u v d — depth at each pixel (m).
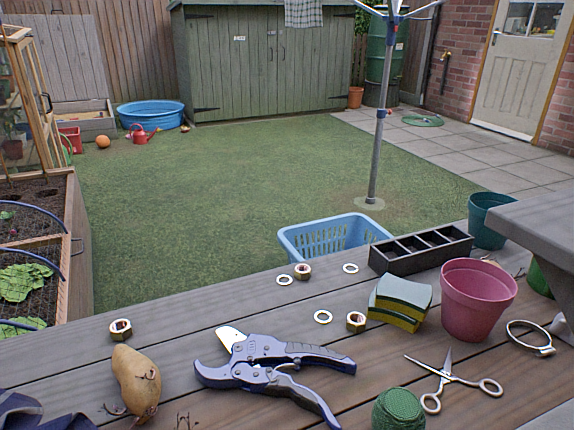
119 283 2.100
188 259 2.298
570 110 3.795
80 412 0.510
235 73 4.533
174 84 5.205
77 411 0.507
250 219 2.722
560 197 0.367
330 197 3.037
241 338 0.623
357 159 3.768
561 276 0.322
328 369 0.593
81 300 1.580
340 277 0.789
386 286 0.680
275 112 4.945
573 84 3.731
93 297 1.985
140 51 4.878
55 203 2.014
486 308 0.587
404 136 4.417
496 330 0.667
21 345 0.629
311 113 5.195
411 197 3.051
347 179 3.345
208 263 2.265
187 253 2.352
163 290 2.053
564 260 0.294
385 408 0.468
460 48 4.788
